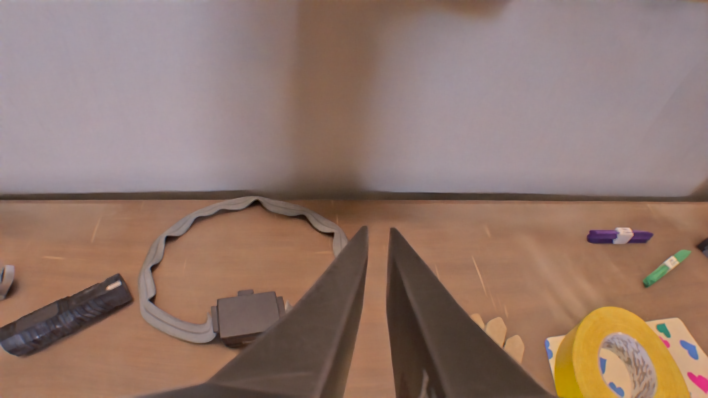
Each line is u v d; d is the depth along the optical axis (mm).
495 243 462
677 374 302
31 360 286
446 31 349
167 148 422
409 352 70
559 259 453
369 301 391
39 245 377
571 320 390
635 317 348
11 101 334
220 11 311
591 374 301
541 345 367
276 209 462
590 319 346
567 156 493
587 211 523
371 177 492
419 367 62
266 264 408
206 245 416
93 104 359
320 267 414
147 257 392
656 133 468
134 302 353
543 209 514
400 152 465
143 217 431
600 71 386
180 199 487
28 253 366
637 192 574
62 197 456
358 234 94
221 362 326
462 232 469
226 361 328
